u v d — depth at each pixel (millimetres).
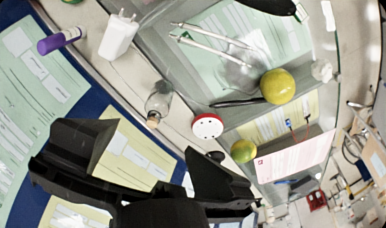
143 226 52
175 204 65
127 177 255
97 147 84
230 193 105
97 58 230
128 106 282
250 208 114
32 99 145
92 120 88
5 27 89
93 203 64
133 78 259
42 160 57
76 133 65
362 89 1069
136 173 273
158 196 79
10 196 85
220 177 122
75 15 173
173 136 354
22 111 130
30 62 141
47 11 153
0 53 91
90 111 227
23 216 90
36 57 150
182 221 57
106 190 72
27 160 125
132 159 274
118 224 56
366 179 978
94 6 169
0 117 97
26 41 131
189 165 161
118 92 278
